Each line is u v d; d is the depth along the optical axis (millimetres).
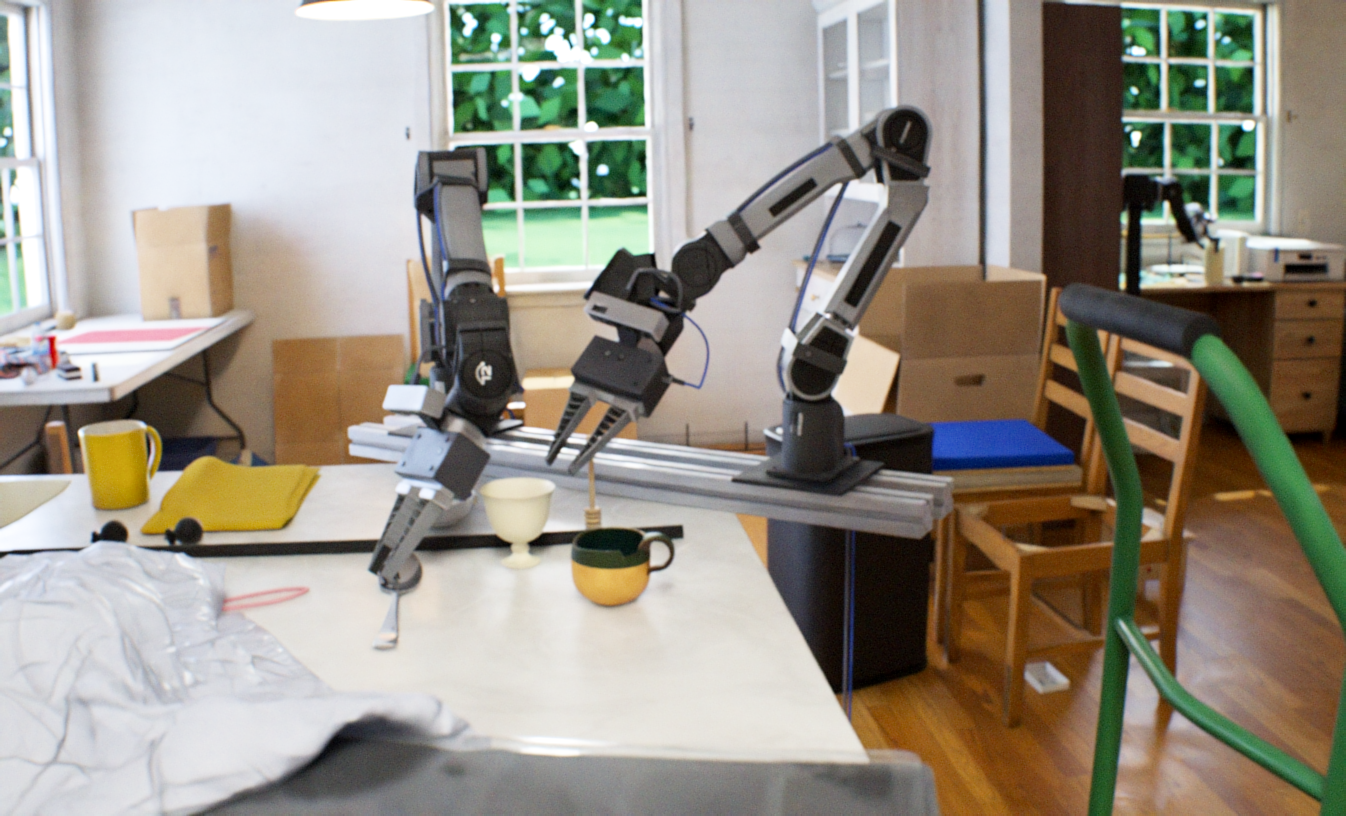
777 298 5347
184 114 4965
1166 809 2290
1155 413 5602
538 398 4828
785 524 2934
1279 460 699
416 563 1199
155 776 608
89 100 4912
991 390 3612
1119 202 3947
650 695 928
